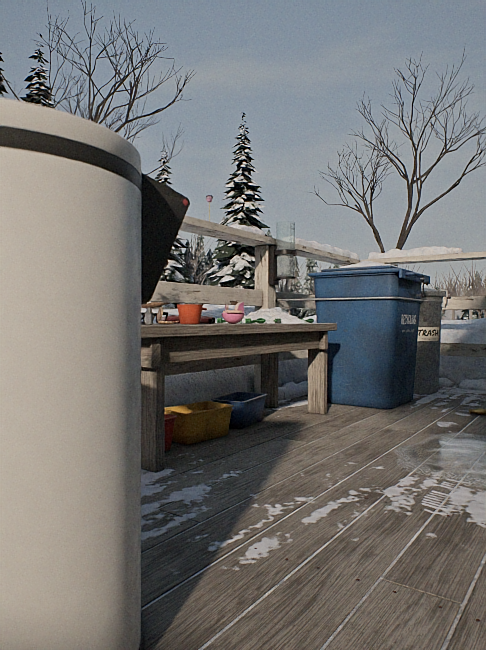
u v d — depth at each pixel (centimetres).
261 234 266.8
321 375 243.2
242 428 209.6
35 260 51.6
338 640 71.9
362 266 268.3
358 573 91.1
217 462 161.2
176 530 109.3
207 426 188.9
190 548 100.7
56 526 53.2
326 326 235.7
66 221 53.6
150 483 140.1
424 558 96.9
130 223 62.6
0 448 50.3
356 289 262.2
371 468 155.5
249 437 195.4
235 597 83.1
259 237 263.7
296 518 116.3
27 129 51.1
